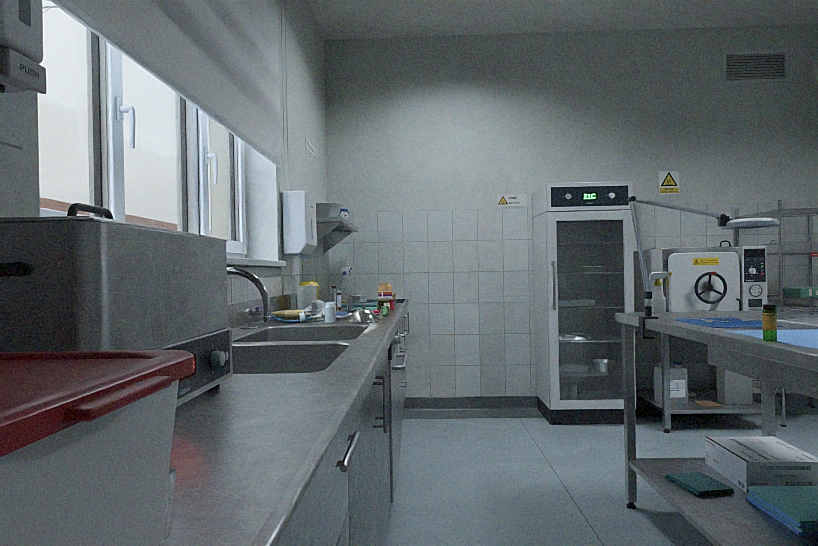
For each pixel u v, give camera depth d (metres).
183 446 0.672
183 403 0.900
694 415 4.117
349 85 4.440
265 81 2.660
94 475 0.325
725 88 4.345
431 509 2.570
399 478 2.966
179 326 0.812
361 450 1.347
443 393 4.418
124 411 0.354
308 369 1.649
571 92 4.383
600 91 4.376
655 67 4.362
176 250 0.807
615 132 4.373
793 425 3.811
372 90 4.434
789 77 4.329
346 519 1.076
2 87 0.916
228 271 1.684
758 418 4.003
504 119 4.401
